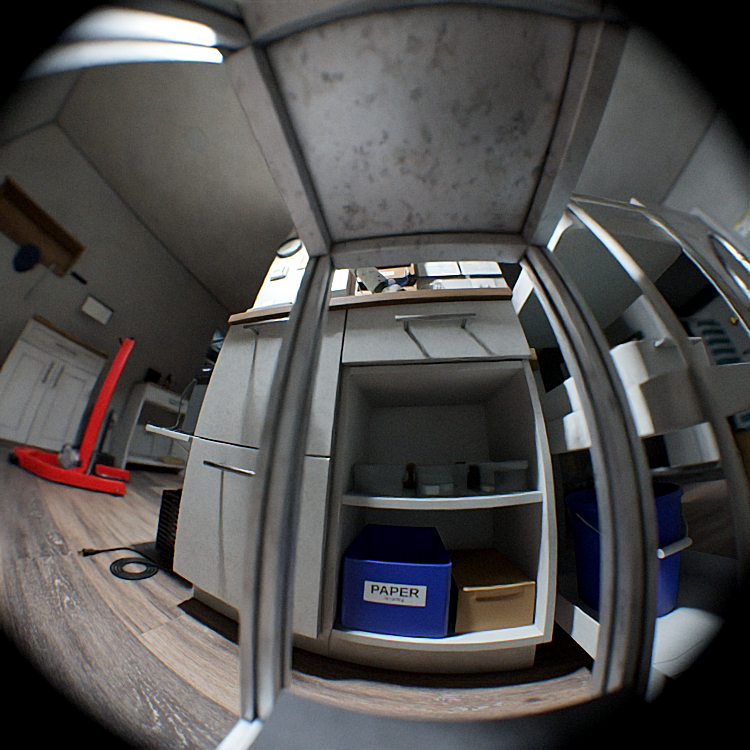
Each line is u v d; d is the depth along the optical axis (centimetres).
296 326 26.3
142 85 50.2
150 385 152.5
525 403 37.7
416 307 48.8
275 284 119.9
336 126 17.6
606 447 14.2
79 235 93.3
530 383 36.8
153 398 154.6
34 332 60.4
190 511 36.6
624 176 79.8
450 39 8.2
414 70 11.5
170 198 135.9
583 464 179.9
